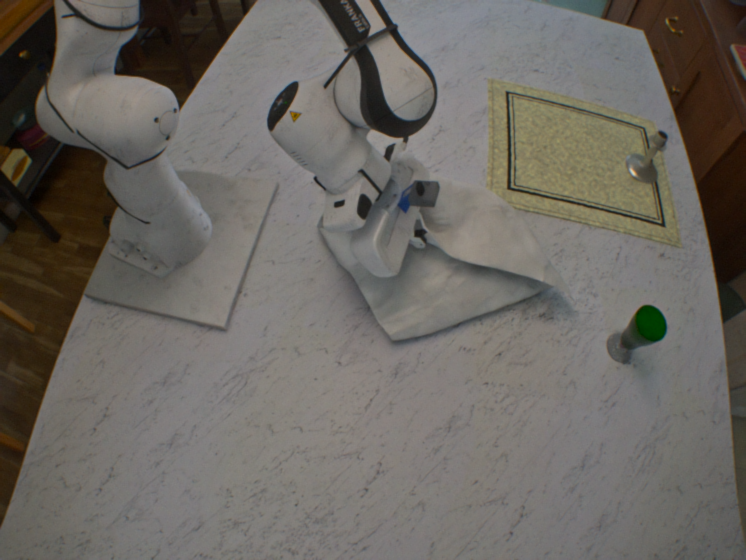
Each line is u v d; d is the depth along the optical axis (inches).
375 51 17.99
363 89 19.01
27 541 24.10
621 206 34.14
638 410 26.96
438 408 27.97
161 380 29.32
